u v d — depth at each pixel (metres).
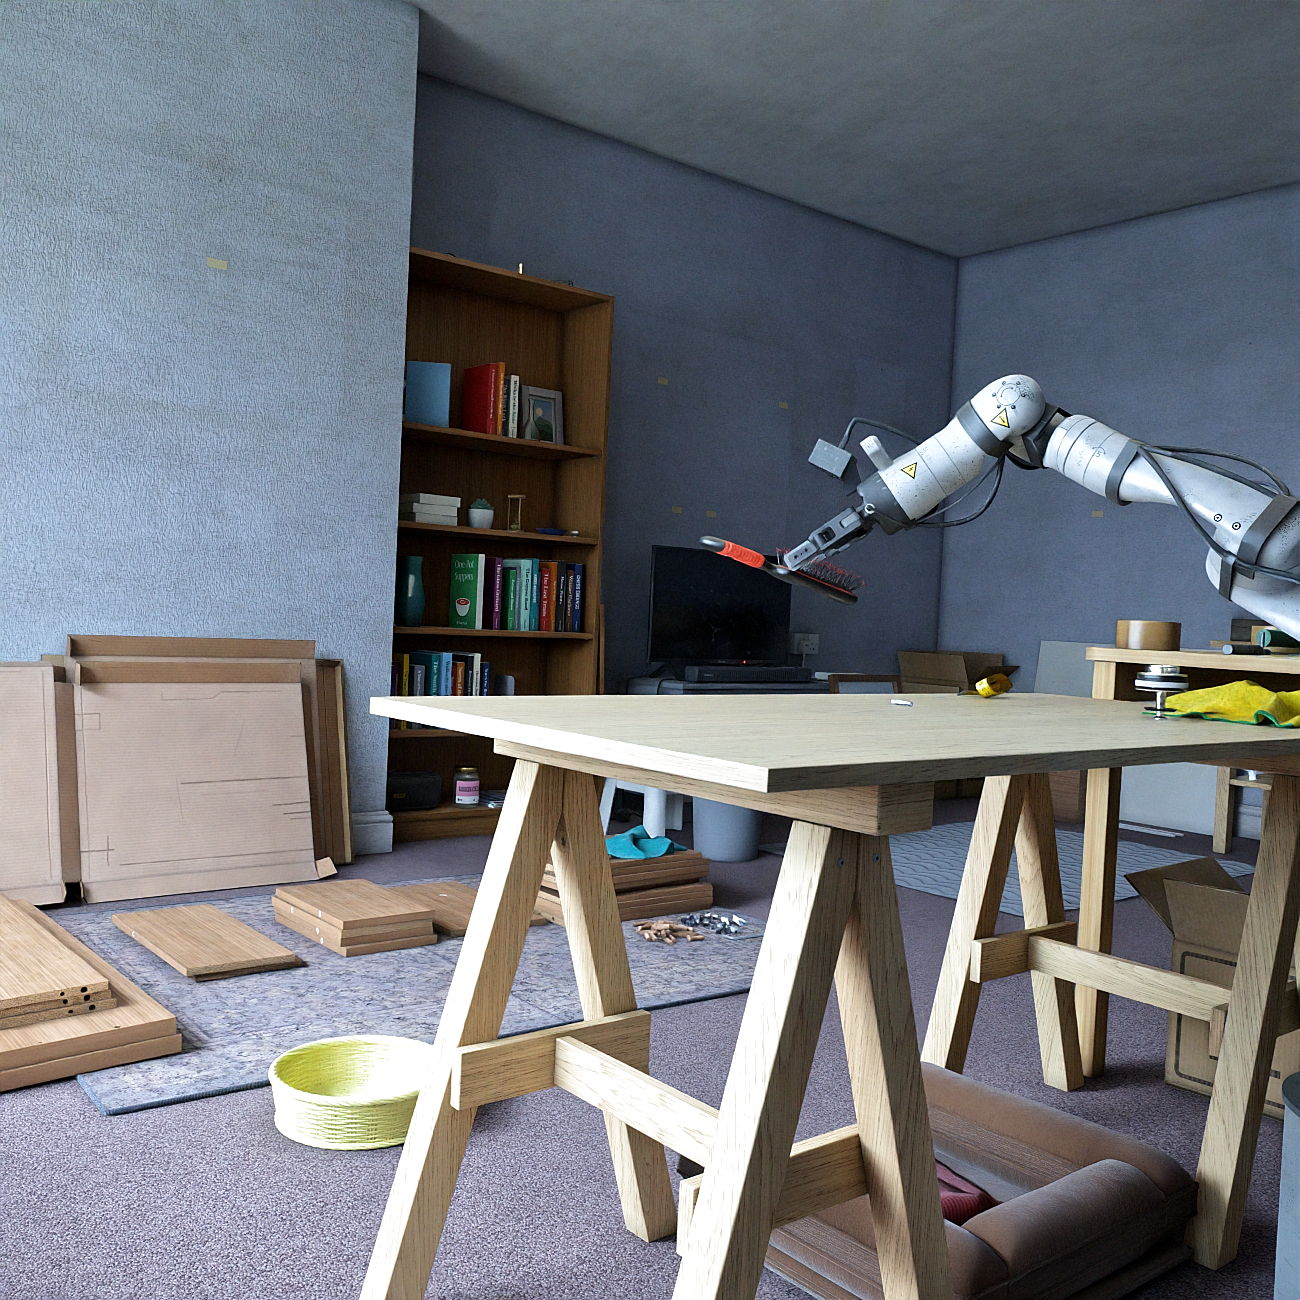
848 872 1.044
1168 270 5.078
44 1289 1.332
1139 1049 2.271
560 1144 1.749
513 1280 1.392
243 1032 2.112
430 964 2.557
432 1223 1.299
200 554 3.330
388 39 3.593
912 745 1.098
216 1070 1.939
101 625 3.182
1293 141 4.315
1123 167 4.625
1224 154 4.458
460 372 4.208
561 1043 1.354
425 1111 1.313
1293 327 4.695
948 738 1.183
